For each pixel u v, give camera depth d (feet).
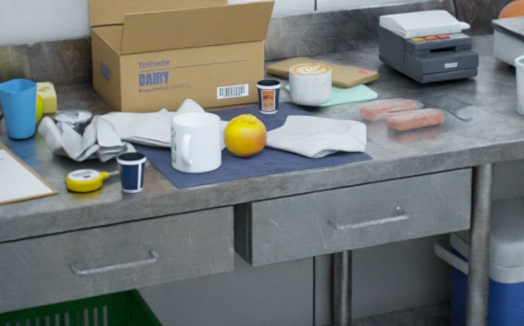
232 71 9.791
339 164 8.766
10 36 10.105
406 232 9.077
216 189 8.430
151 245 8.382
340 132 9.181
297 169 8.675
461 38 10.437
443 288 12.164
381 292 11.921
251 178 8.538
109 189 8.365
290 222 8.719
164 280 8.475
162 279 8.468
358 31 11.126
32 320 9.925
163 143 8.953
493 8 11.567
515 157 9.234
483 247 9.436
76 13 10.255
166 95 9.658
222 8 9.449
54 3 10.171
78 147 8.943
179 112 9.341
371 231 8.969
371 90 10.134
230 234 8.574
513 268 10.377
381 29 10.718
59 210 8.072
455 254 10.989
